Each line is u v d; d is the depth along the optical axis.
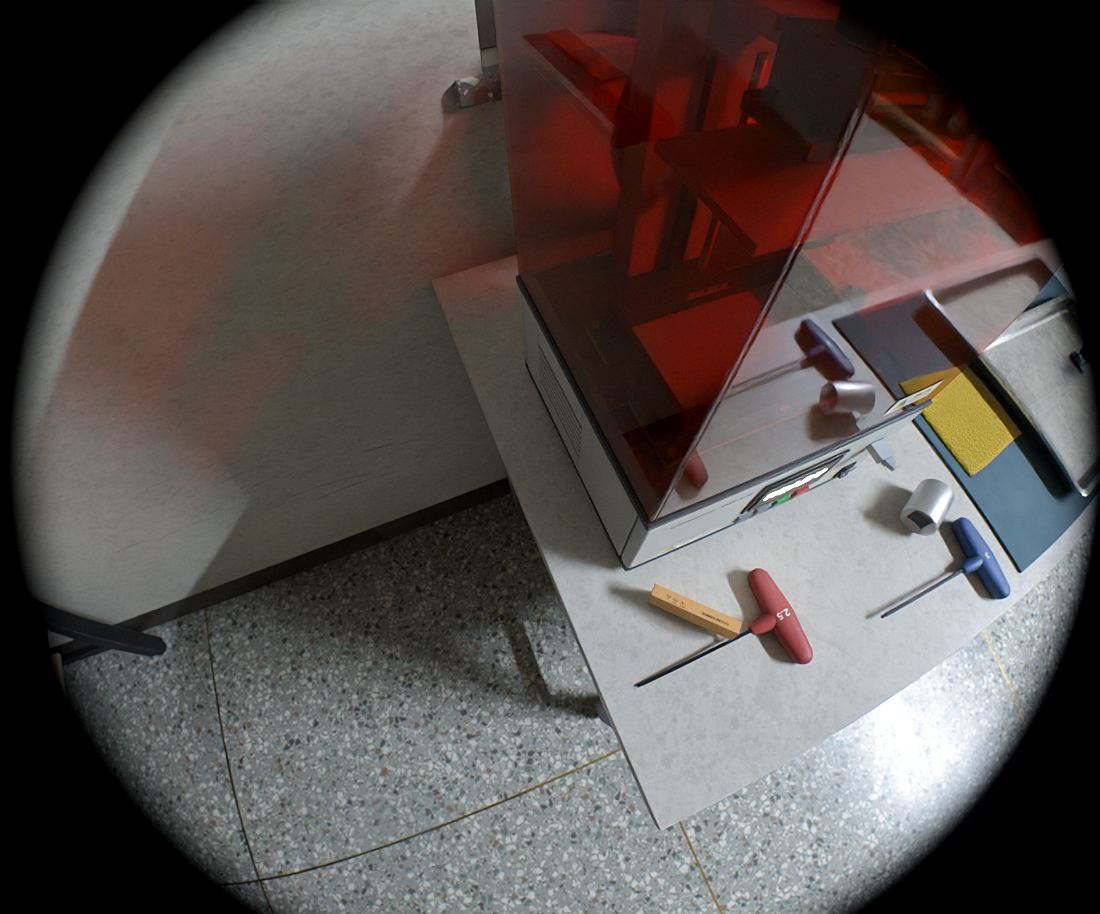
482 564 1.159
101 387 0.501
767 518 0.420
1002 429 0.454
